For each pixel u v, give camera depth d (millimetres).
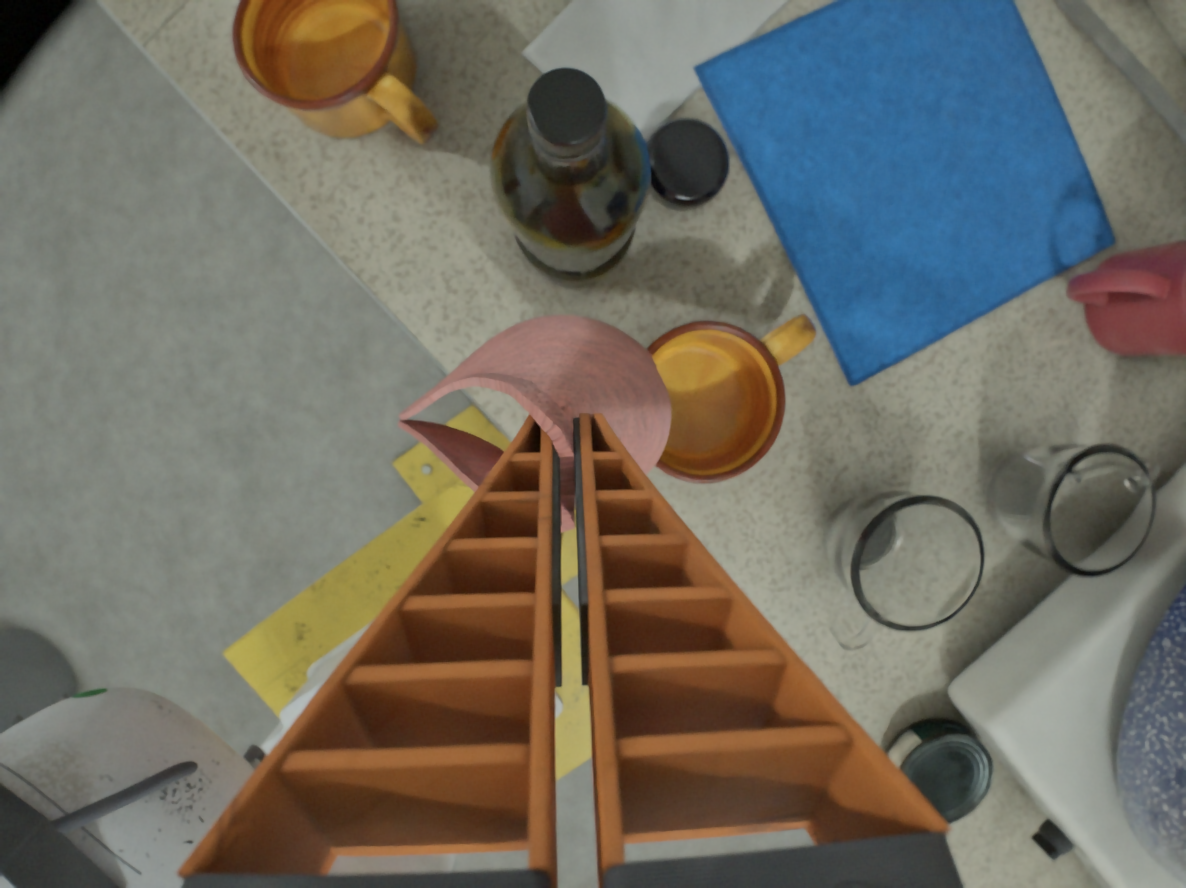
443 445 241
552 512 96
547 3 409
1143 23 440
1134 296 429
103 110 1131
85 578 1319
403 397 1306
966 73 437
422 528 437
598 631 78
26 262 1175
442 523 438
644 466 249
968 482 504
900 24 427
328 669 401
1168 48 445
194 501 1309
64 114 1121
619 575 94
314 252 1234
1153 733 413
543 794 61
